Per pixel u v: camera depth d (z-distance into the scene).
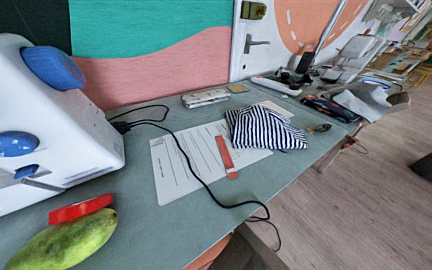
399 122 1.576
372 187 0.909
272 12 0.601
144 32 0.411
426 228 0.703
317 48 1.002
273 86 0.645
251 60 0.748
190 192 0.250
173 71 0.552
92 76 0.419
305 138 0.365
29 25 0.285
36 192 0.203
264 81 0.675
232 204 0.234
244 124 0.378
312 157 0.321
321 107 0.483
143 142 0.355
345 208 0.801
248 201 0.232
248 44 0.648
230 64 0.673
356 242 0.665
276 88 0.639
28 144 0.151
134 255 0.178
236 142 0.343
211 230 0.203
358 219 0.751
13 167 0.168
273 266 0.158
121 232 0.198
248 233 0.230
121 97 0.513
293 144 0.328
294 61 0.987
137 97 0.547
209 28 0.506
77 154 0.203
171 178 0.272
